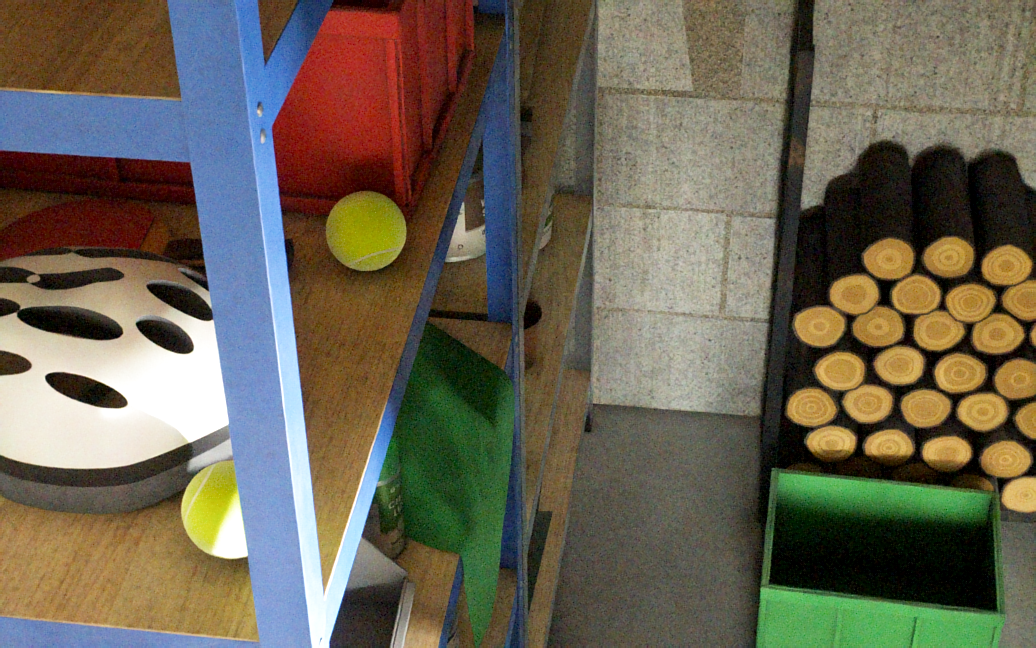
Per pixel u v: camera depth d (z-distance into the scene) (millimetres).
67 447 1224
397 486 1731
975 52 2829
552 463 3061
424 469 1819
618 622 2923
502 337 2065
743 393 3305
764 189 3037
